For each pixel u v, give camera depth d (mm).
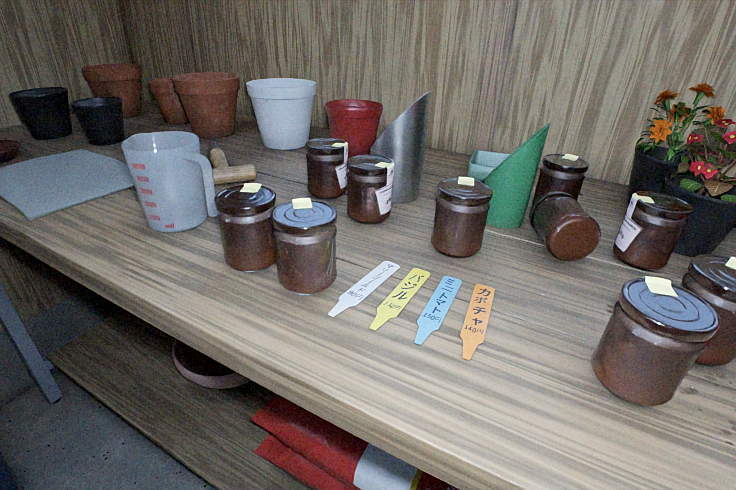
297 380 321
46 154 792
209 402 1052
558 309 409
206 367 1136
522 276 461
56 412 1199
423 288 433
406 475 695
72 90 1154
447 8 771
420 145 593
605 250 521
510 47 748
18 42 1000
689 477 253
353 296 415
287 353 343
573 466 260
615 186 738
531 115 783
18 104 828
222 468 896
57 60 1095
